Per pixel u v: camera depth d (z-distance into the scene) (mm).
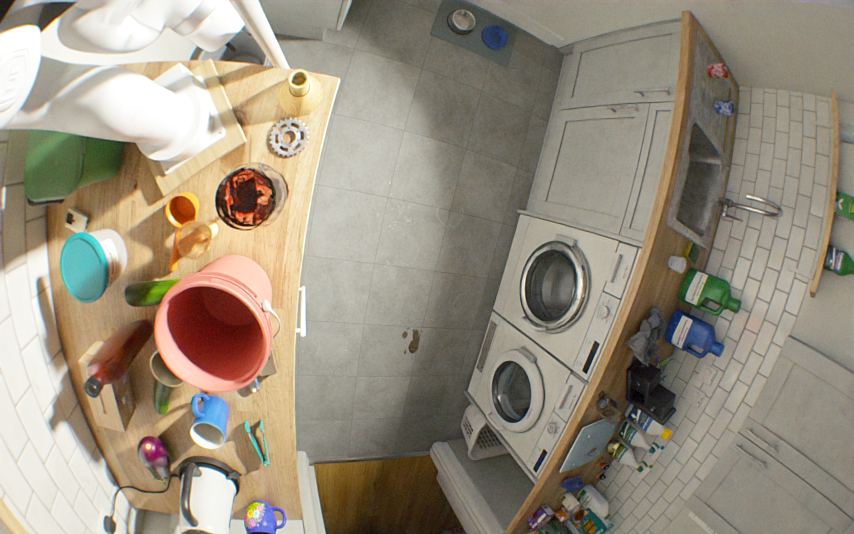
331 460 1879
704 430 1171
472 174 1577
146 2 104
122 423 392
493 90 1436
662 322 1122
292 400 646
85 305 357
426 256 1647
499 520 1620
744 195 1063
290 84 351
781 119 804
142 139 230
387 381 1834
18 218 160
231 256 473
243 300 354
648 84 987
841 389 473
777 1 320
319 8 743
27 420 172
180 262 447
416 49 1206
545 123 1628
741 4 468
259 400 610
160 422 510
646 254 1007
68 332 341
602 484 1646
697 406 1224
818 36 295
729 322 1141
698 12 663
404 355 1816
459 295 1821
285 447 680
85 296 296
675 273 1135
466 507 1731
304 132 466
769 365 934
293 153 473
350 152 1295
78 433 349
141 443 428
